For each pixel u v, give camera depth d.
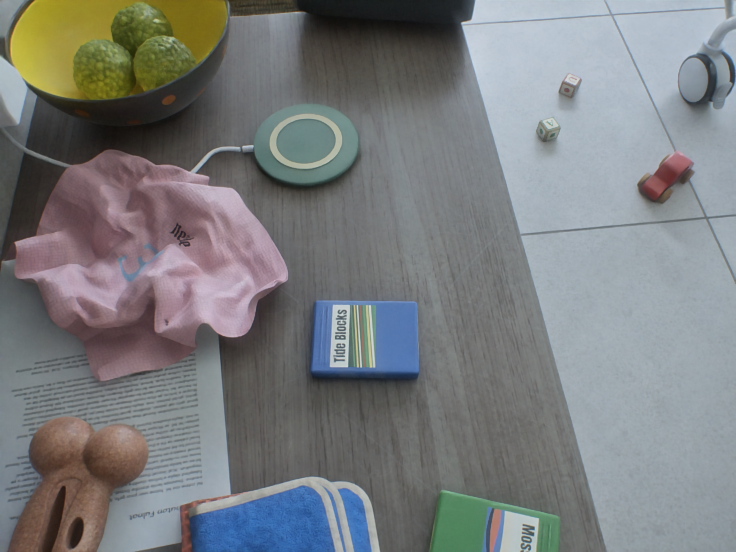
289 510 0.395
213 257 0.494
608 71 1.352
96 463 0.389
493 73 1.348
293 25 0.656
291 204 0.539
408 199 0.541
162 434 0.437
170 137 0.577
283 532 0.388
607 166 1.218
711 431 0.954
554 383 0.457
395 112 0.593
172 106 0.528
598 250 1.120
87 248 0.511
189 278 0.473
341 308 0.474
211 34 0.597
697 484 0.914
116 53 0.550
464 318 0.483
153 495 0.417
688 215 1.159
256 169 0.558
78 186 0.502
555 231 1.142
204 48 0.603
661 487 0.912
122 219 0.495
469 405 0.448
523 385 0.456
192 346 0.442
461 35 0.648
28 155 0.567
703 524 0.886
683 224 1.148
